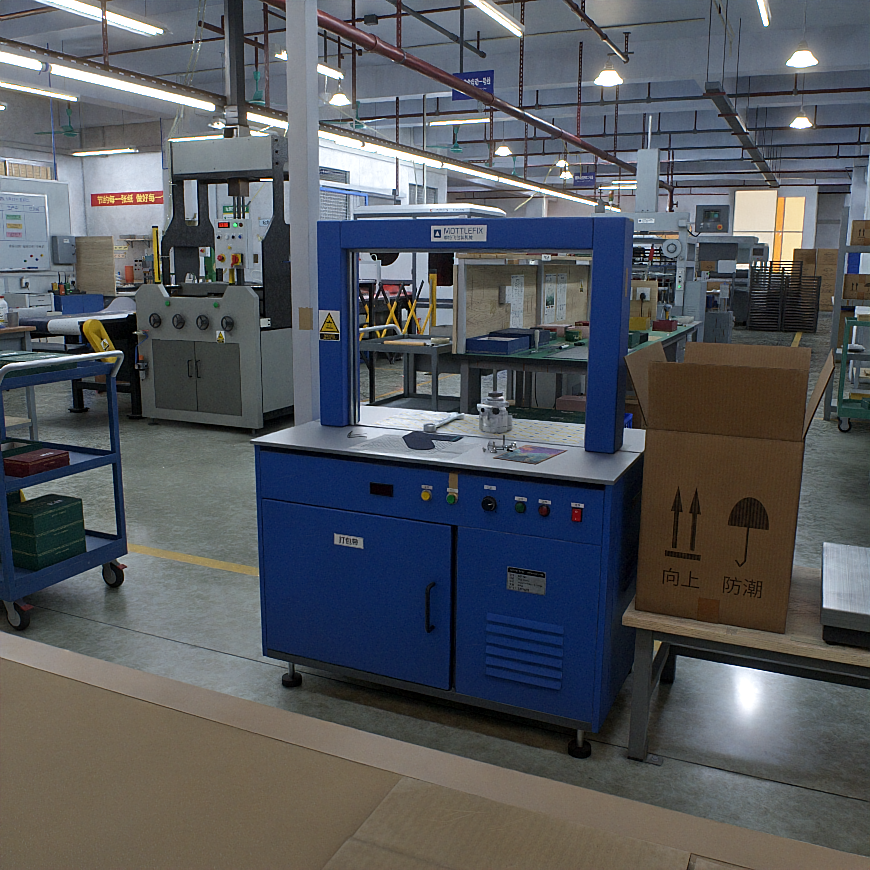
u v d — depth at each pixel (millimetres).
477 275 4064
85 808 683
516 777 734
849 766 2116
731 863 625
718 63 9243
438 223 2290
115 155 13446
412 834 640
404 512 2202
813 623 2015
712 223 10046
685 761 2144
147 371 6378
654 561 2049
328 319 2485
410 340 4550
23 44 4716
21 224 8871
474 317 4078
